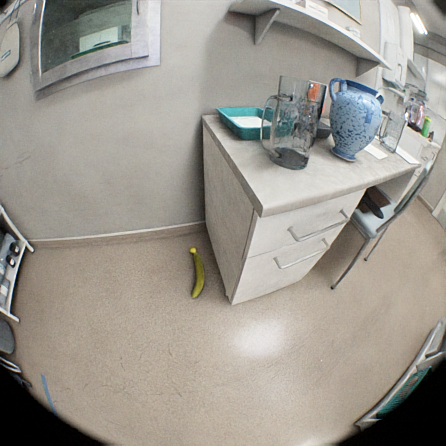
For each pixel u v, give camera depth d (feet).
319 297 2.459
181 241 3.500
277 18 1.520
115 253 3.089
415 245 2.871
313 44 1.953
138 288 2.578
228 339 1.998
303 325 2.083
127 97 1.888
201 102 2.231
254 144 1.540
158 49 1.624
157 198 2.988
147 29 1.319
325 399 0.800
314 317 2.166
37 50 0.803
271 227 1.173
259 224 1.106
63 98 1.520
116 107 1.912
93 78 1.561
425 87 2.899
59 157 1.956
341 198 1.274
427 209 4.066
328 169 1.257
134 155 2.403
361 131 1.111
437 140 3.133
